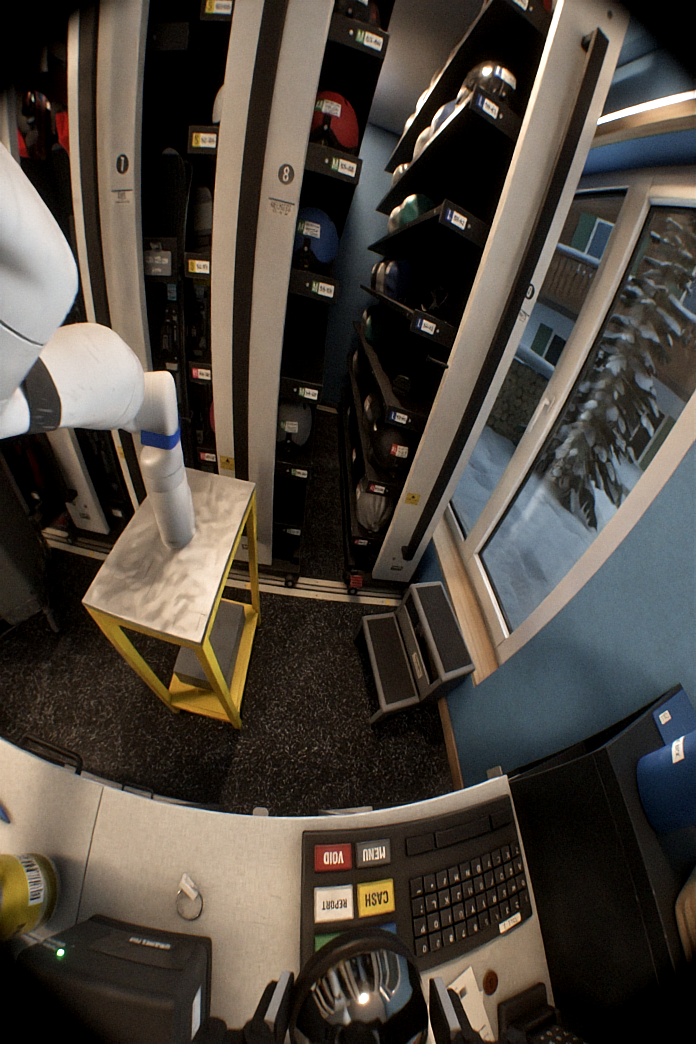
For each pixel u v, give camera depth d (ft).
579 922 0.486
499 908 0.643
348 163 1.733
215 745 2.777
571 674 1.897
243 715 3.127
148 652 3.151
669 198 1.055
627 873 0.419
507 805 0.942
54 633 2.647
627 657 1.418
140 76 0.882
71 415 0.466
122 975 0.219
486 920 0.612
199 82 1.407
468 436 3.059
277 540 5.232
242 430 2.783
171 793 2.249
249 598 4.265
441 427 3.193
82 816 0.539
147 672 2.054
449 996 0.200
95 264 1.519
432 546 4.912
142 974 0.247
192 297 3.582
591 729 1.579
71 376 0.448
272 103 1.248
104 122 0.972
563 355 2.700
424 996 0.218
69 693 2.334
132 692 2.745
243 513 2.219
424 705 3.845
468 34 1.245
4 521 1.930
